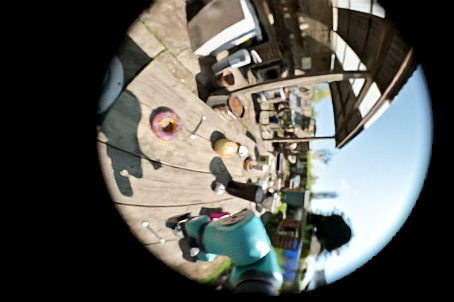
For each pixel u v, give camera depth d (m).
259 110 2.876
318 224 11.100
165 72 0.224
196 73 1.018
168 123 0.251
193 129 0.347
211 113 0.442
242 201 0.601
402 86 0.376
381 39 0.341
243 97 2.118
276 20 1.671
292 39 2.093
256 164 0.866
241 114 1.265
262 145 2.993
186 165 0.300
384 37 0.304
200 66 1.062
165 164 0.231
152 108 0.200
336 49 1.967
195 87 1.026
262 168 0.739
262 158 0.865
